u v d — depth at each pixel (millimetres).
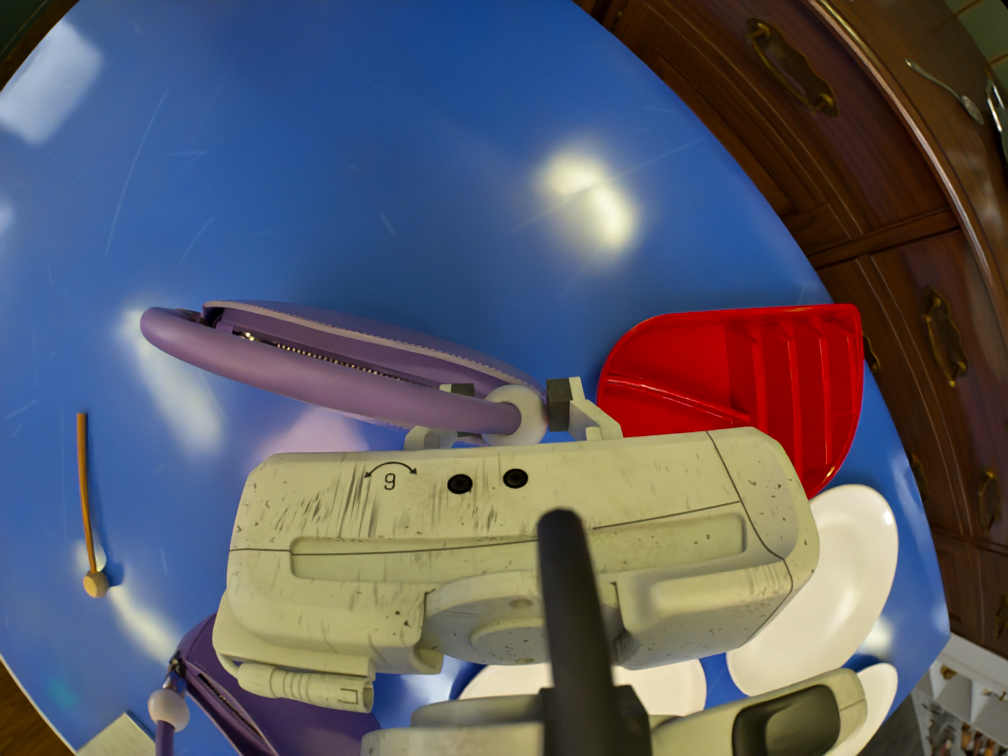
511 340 398
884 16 227
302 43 379
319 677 115
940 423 435
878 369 511
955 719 875
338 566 135
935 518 528
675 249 409
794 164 427
